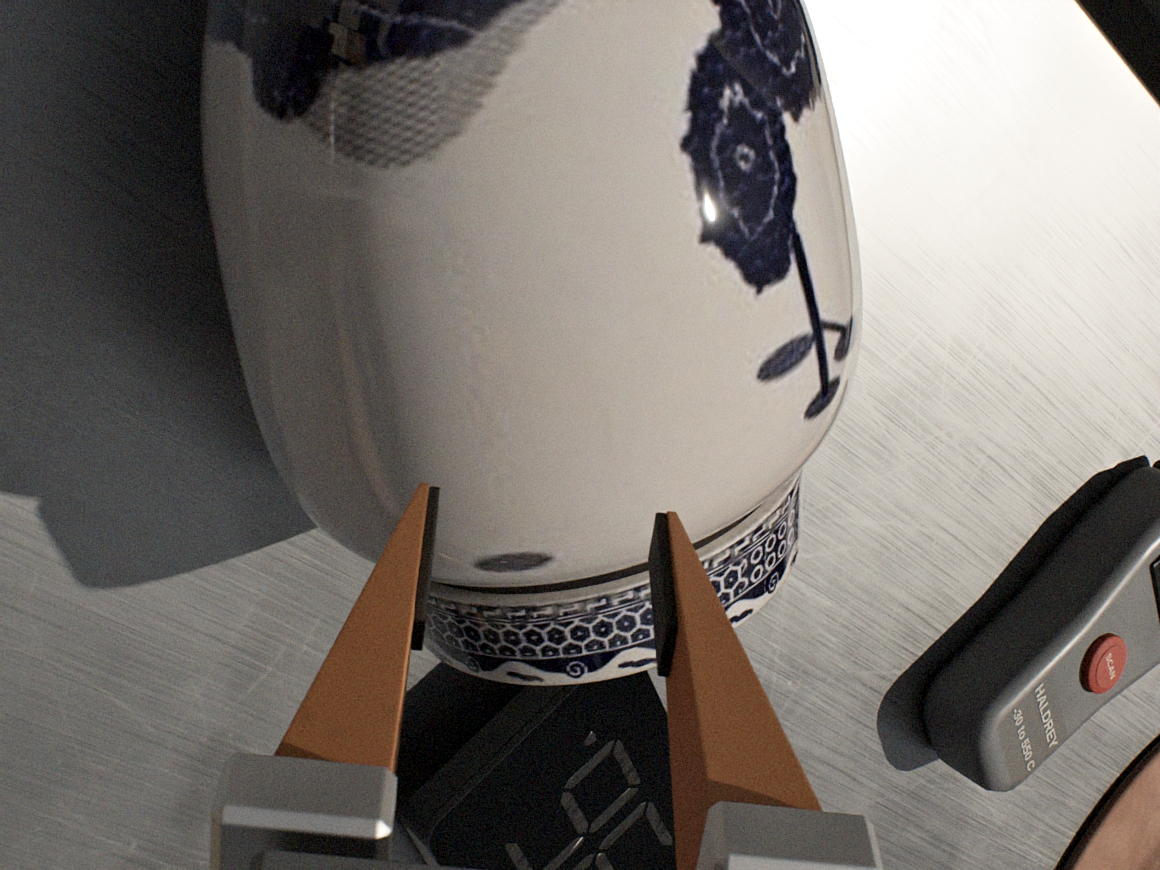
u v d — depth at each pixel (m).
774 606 0.533
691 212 0.291
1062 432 0.595
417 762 0.466
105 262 0.376
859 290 0.340
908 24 0.499
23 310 0.368
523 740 0.440
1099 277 0.583
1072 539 0.603
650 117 0.285
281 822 0.191
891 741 0.586
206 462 0.404
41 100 0.358
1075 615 0.580
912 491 0.556
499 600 0.336
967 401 0.560
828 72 0.485
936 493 0.564
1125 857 0.682
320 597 0.433
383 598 0.242
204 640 0.417
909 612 0.572
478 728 0.476
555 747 0.450
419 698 0.461
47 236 0.367
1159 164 0.586
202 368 0.397
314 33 0.287
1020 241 0.554
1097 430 0.606
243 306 0.321
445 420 0.297
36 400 0.375
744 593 0.346
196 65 0.376
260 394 0.329
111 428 0.388
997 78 0.527
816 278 0.316
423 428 0.300
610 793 0.470
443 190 0.283
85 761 0.407
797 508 0.361
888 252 0.520
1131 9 0.632
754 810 0.203
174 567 0.407
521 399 0.293
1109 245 0.582
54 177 0.364
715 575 0.338
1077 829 0.670
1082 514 0.615
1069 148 0.556
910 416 0.546
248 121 0.300
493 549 0.311
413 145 0.282
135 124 0.372
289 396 0.317
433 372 0.294
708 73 0.291
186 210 0.384
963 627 0.592
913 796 0.601
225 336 0.398
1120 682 0.599
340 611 0.438
